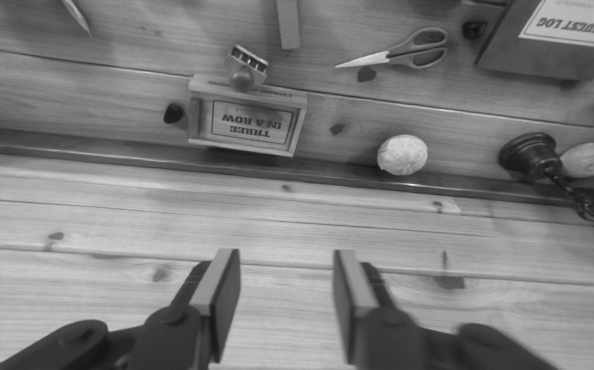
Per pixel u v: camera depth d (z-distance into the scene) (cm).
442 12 37.9
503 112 48.1
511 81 44.5
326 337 32.0
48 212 39.3
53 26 38.3
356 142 51.8
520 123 49.6
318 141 51.5
